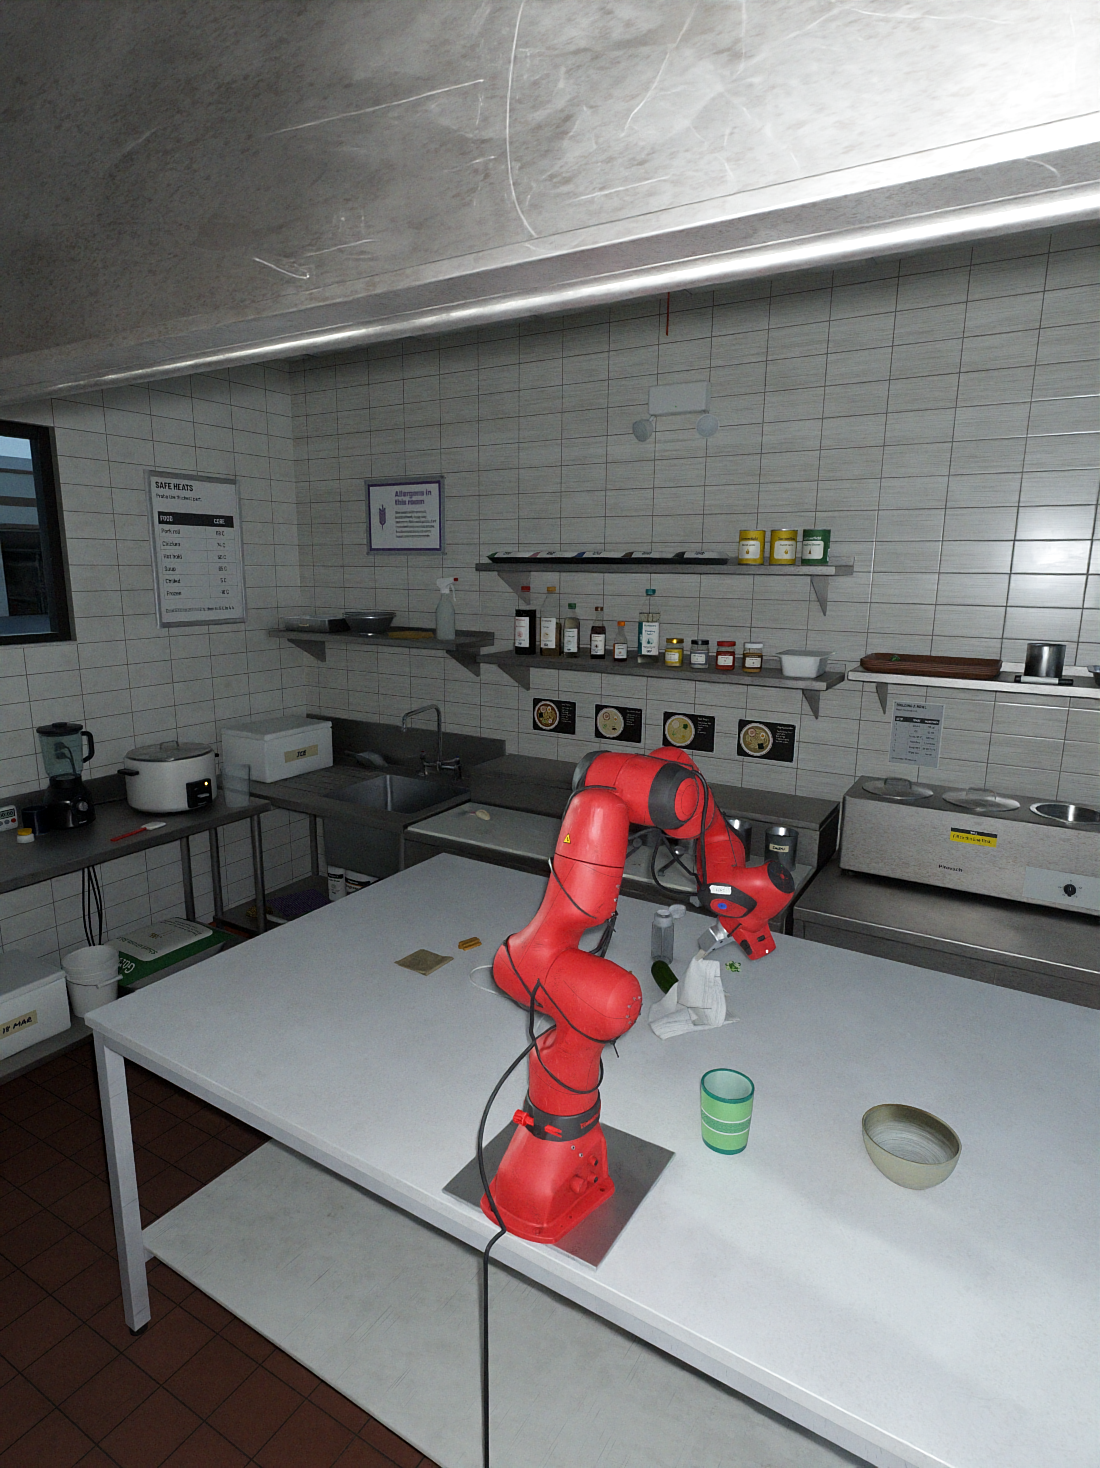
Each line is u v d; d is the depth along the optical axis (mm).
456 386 3468
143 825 3017
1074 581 2466
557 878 1257
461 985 1958
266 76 580
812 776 2969
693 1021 1803
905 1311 1110
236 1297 1819
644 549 3156
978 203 381
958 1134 1457
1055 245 2355
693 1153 1404
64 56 684
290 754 3737
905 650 2739
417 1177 1344
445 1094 1555
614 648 3084
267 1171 2196
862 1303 1121
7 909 3104
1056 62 357
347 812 3236
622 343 3064
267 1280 1862
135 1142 2639
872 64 392
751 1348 1055
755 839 2802
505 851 2846
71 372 735
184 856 3662
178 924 3437
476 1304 1806
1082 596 2462
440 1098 1544
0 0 715
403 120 529
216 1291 1833
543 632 3236
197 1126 2716
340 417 3820
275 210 596
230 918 3829
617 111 458
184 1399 1831
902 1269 1176
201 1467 1694
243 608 3854
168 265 662
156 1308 2053
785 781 3024
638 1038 1744
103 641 3305
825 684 2615
